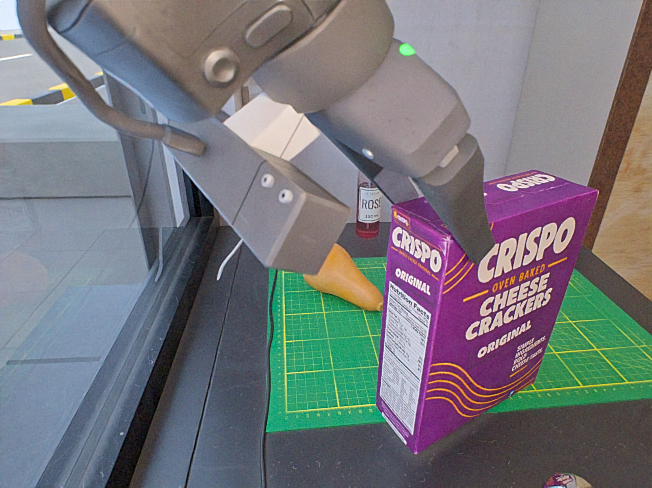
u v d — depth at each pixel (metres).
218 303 0.568
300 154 1.059
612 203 0.810
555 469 0.366
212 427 0.400
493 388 0.387
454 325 0.314
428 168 0.178
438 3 0.924
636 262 0.878
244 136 0.181
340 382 0.446
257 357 0.481
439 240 0.277
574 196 0.329
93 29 0.119
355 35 0.158
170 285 0.540
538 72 0.946
